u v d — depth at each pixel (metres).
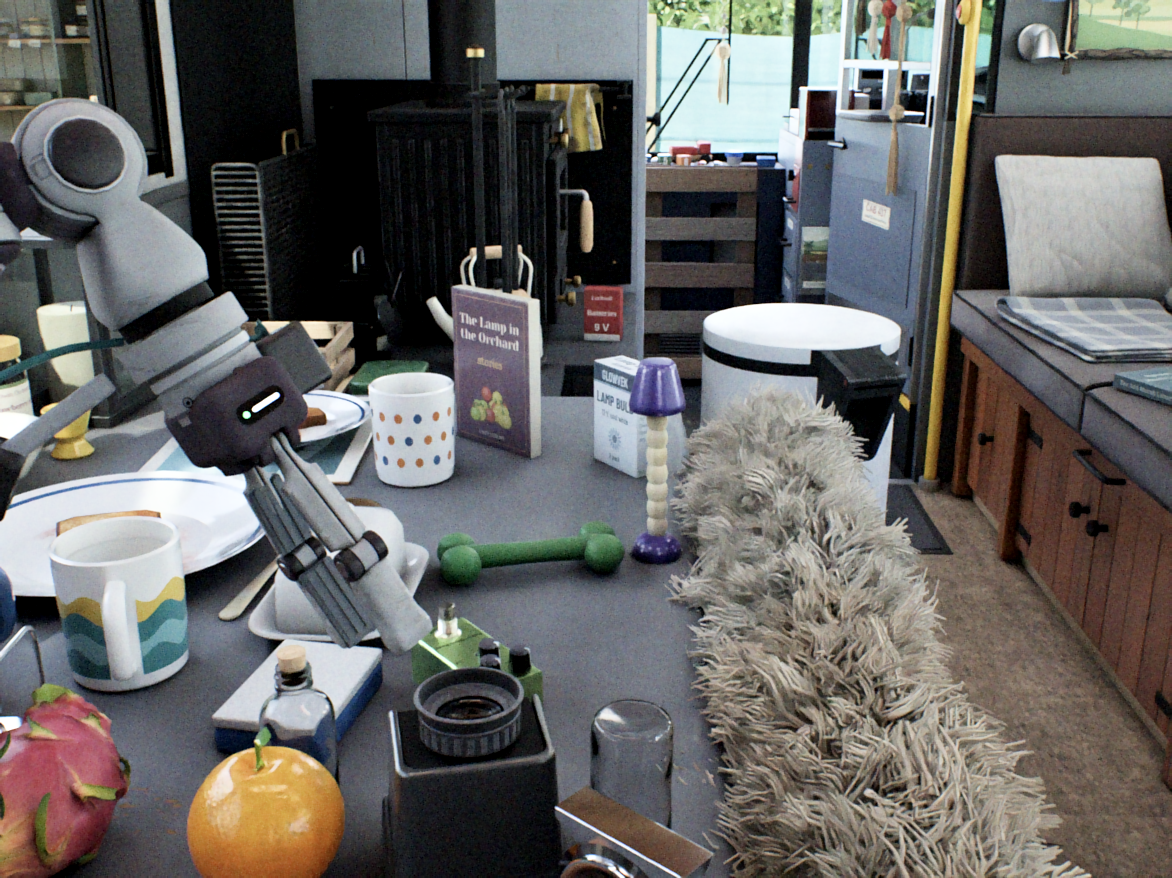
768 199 4.122
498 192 2.129
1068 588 2.428
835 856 0.512
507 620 0.877
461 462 1.211
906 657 0.682
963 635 2.441
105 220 0.397
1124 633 2.154
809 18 4.169
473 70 1.719
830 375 1.907
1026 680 2.268
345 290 2.007
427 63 2.581
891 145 3.223
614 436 1.184
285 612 0.837
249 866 0.551
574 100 2.526
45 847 0.563
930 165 3.079
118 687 0.773
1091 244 2.761
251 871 0.552
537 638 0.850
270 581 0.941
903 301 3.281
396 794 0.557
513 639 0.849
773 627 0.746
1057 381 2.283
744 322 2.066
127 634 0.732
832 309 2.169
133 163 0.402
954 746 0.565
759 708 0.692
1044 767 1.993
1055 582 2.501
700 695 0.758
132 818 0.651
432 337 2.294
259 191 1.939
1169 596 1.979
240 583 0.937
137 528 0.819
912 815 0.517
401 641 0.430
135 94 1.794
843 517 0.857
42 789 0.576
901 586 0.789
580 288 2.726
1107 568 2.232
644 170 2.640
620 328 2.257
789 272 3.951
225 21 2.095
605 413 1.190
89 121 0.392
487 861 0.572
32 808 0.569
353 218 2.677
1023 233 2.804
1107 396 2.086
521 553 0.943
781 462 0.970
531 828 0.572
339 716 0.720
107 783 0.608
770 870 0.554
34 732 0.595
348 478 1.152
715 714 0.733
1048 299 2.664
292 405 0.419
